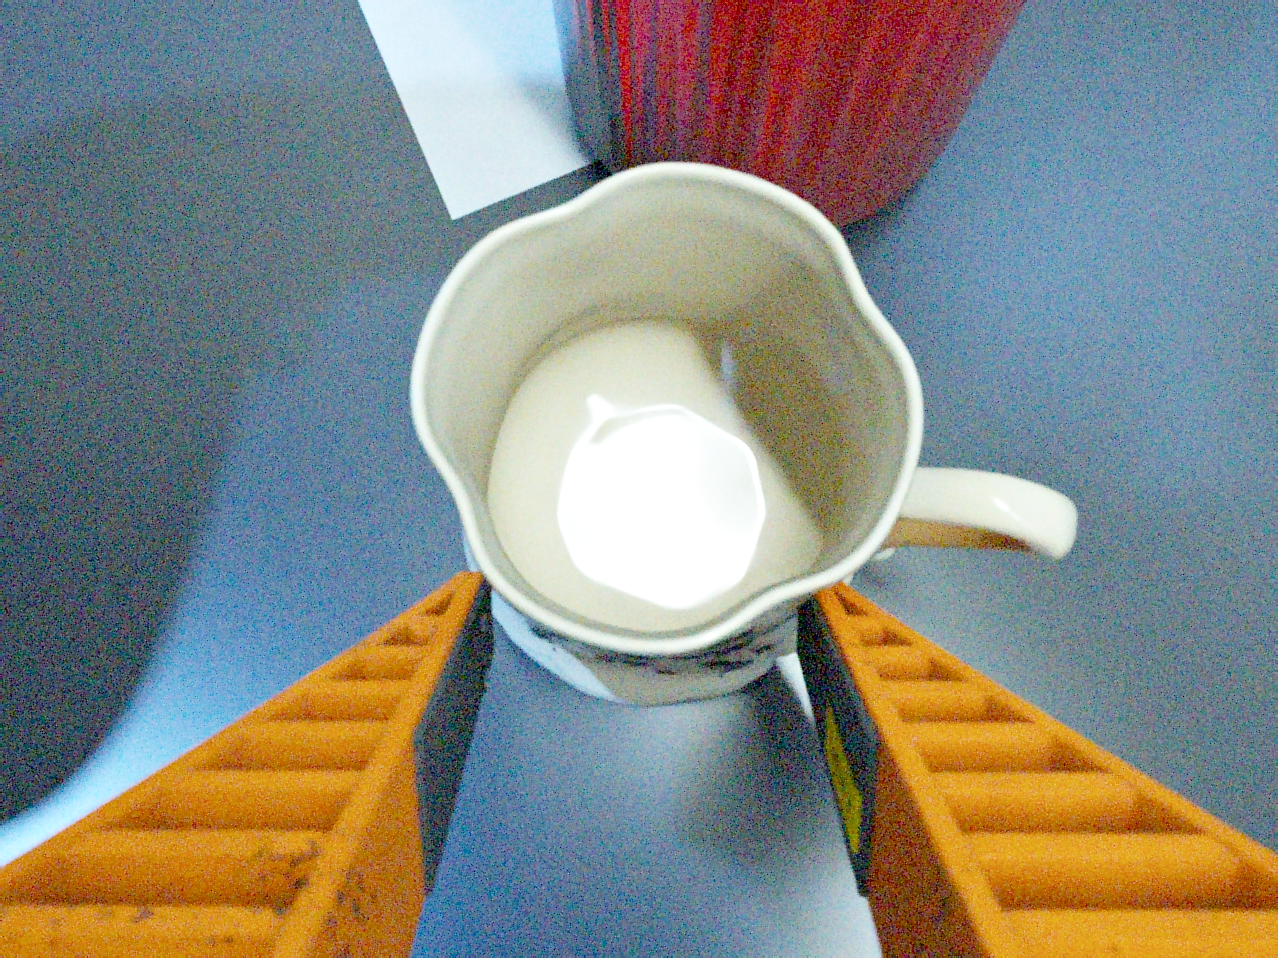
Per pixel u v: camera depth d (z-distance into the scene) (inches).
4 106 10.12
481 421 6.94
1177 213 9.65
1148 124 9.83
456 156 9.90
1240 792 8.62
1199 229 9.61
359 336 9.58
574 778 8.76
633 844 8.64
